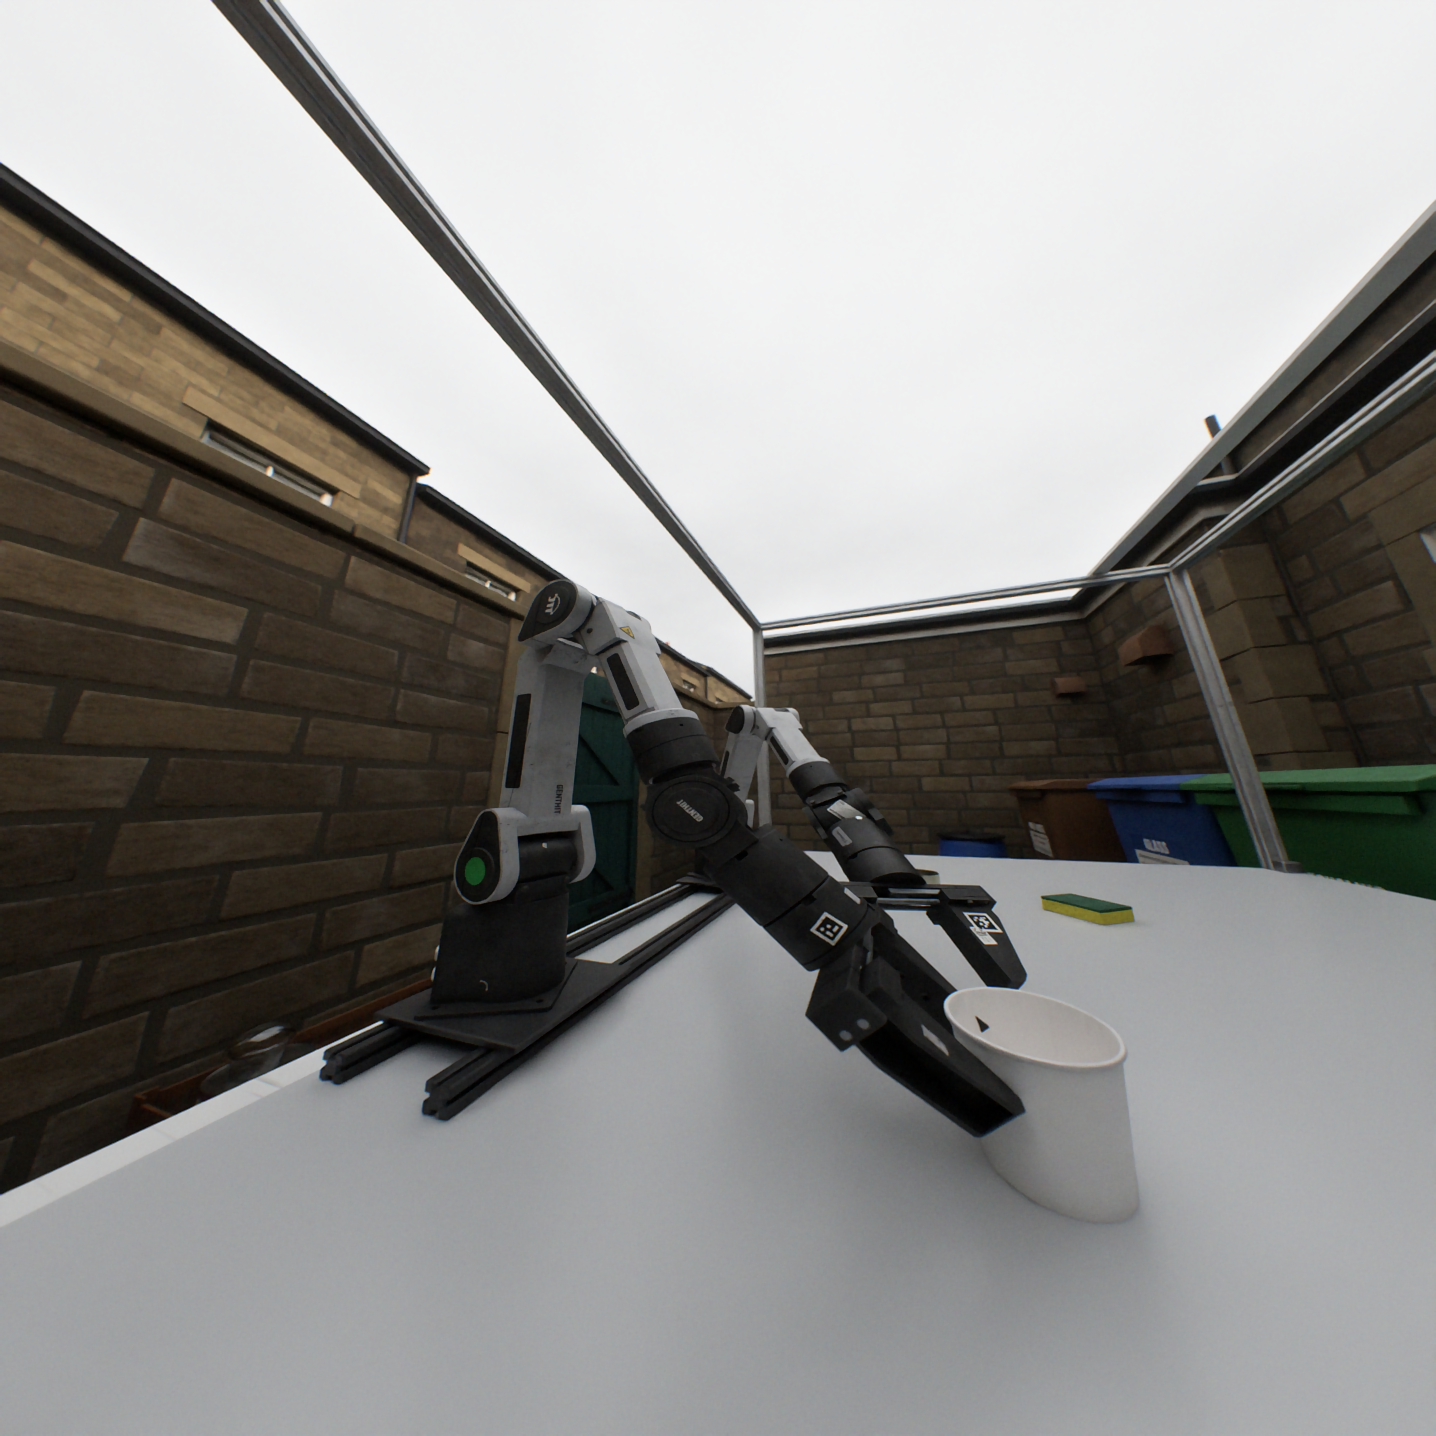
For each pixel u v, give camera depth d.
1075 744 2.970
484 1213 0.179
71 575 0.795
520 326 0.485
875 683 3.523
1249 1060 0.273
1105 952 0.451
